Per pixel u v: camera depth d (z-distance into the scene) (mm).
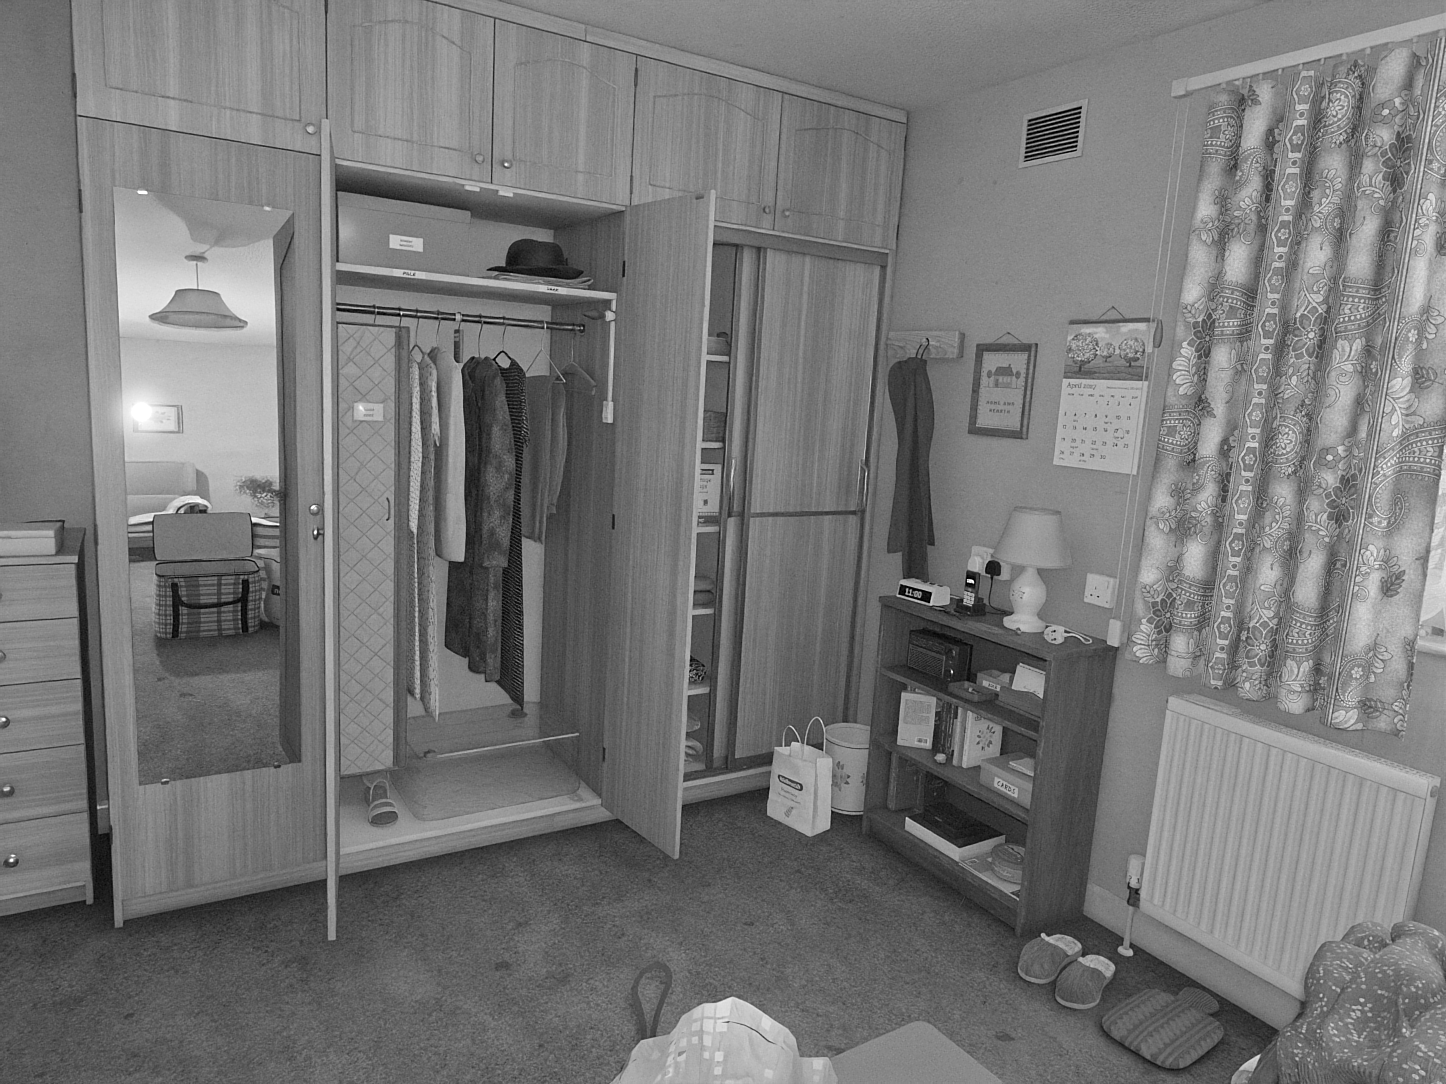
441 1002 2226
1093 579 2696
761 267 3118
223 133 2254
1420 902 2054
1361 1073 1119
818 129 3110
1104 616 2706
